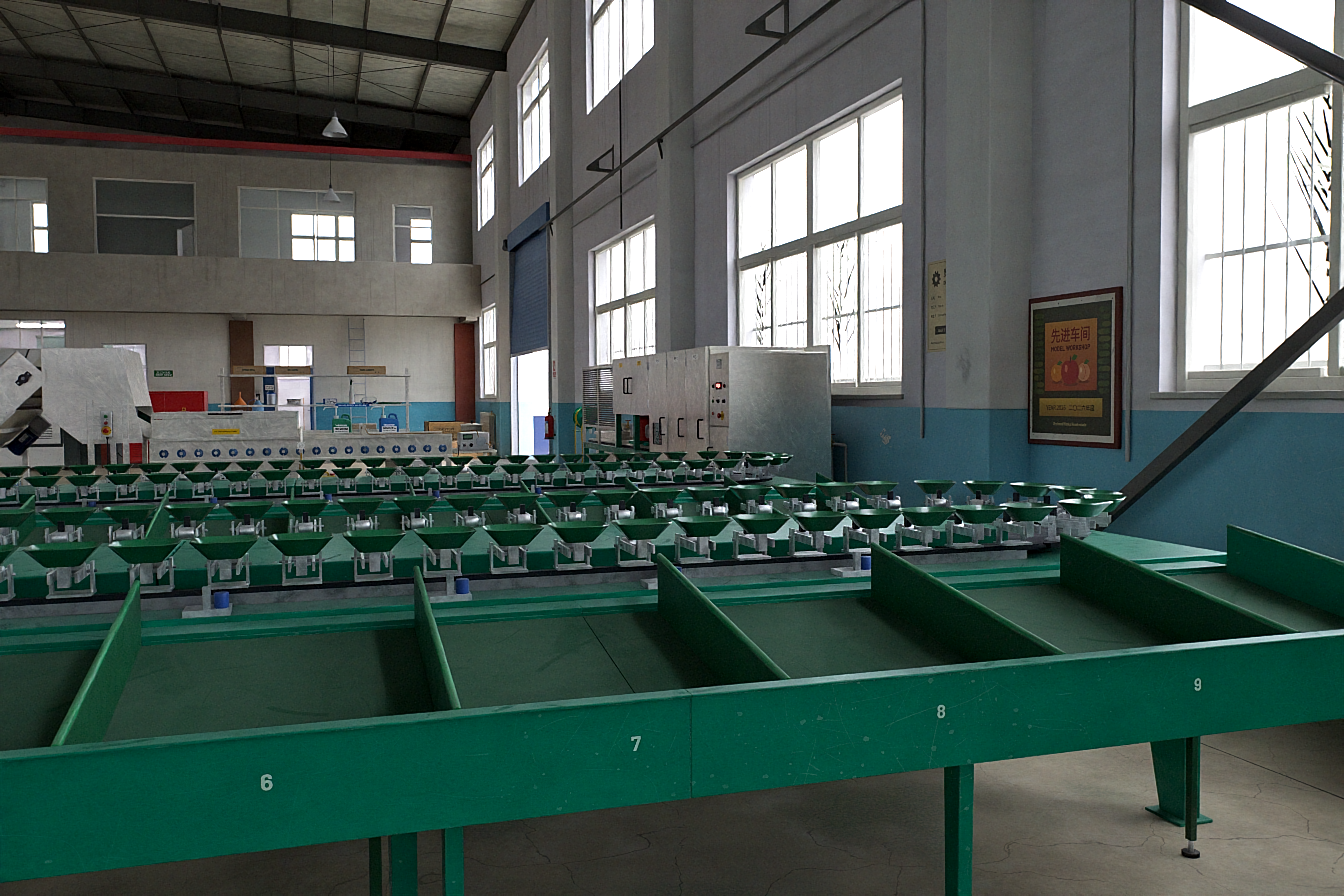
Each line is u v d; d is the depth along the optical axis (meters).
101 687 1.908
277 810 1.666
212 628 2.415
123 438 8.375
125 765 1.600
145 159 26.731
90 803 1.588
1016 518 3.175
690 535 2.864
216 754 1.637
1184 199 5.362
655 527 2.795
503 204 23.321
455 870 1.859
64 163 26.209
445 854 1.853
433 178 28.799
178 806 1.624
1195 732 2.184
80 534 3.192
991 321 6.294
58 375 8.262
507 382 23.486
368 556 2.712
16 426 8.662
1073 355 5.974
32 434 8.895
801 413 8.040
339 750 1.690
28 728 1.944
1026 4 6.286
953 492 6.674
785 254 9.977
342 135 16.935
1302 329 4.457
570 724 1.799
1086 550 2.919
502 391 23.461
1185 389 5.384
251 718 2.017
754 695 1.895
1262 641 2.219
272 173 27.610
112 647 2.014
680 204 11.973
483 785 1.759
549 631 2.516
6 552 2.369
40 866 1.572
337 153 27.906
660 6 12.101
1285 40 4.472
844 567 3.031
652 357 9.554
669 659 2.377
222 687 2.146
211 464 6.035
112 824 1.598
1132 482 5.408
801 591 2.822
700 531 2.846
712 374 8.189
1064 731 2.090
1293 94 4.770
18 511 3.263
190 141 26.871
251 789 1.654
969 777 2.072
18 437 8.819
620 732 1.825
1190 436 5.042
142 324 26.846
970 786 2.074
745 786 1.896
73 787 1.581
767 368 7.947
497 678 2.240
